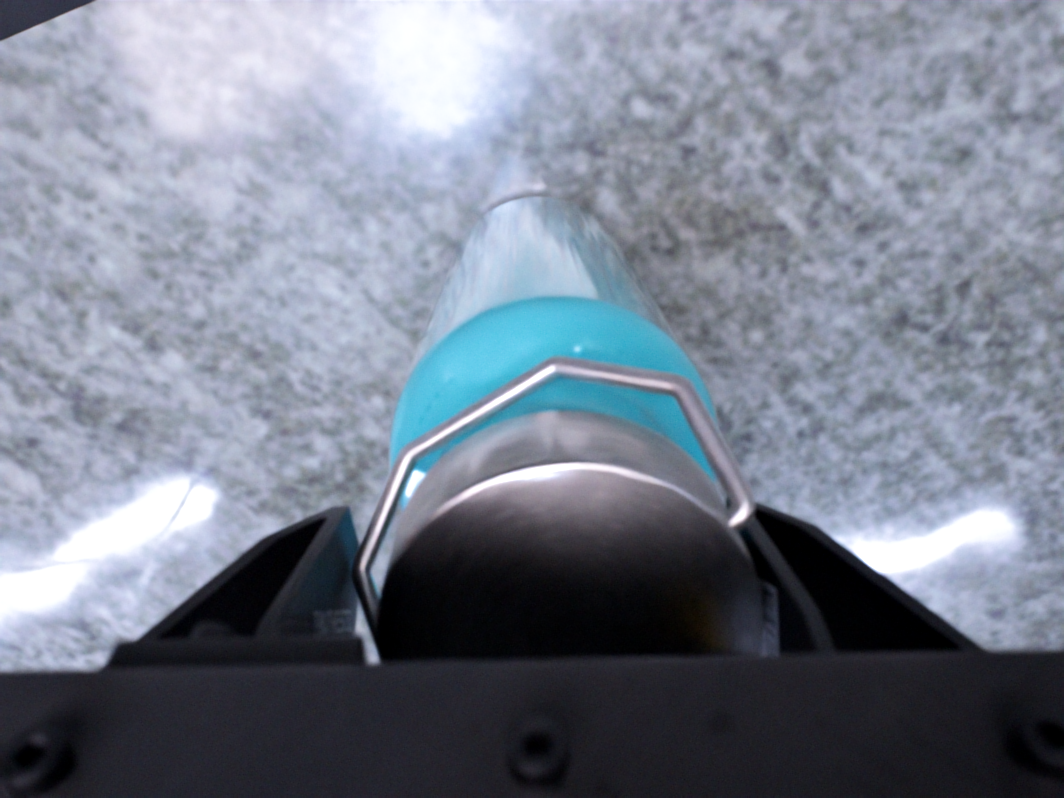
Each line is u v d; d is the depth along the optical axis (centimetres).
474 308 16.0
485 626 11.1
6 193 29.9
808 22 28.0
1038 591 37.3
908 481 35.0
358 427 33.7
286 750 6.1
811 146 29.6
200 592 11.4
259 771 5.9
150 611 37.2
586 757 5.9
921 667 6.5
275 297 31.6
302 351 32.4
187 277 31.2
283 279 31.3
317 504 35.1
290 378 32.9
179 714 6.3
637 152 29.6
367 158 29.6
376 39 28.1
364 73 28.5
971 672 6.4
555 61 28.4
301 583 10.8
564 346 14.5
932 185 30.2
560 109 29.0
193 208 30.2
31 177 29.7
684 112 29.1
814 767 5.8
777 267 31.3
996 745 5.9
